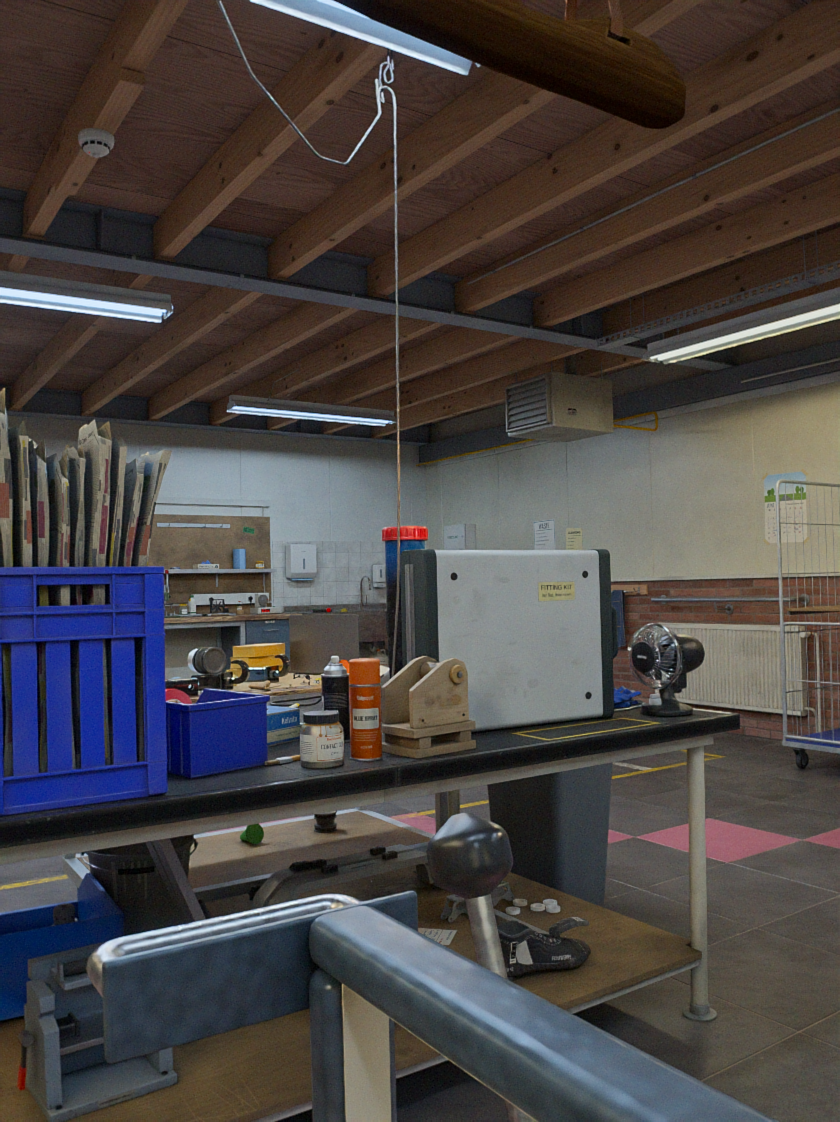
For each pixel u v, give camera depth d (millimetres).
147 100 3268
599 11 2695
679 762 5622
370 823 3609
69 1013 1680
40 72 3052
